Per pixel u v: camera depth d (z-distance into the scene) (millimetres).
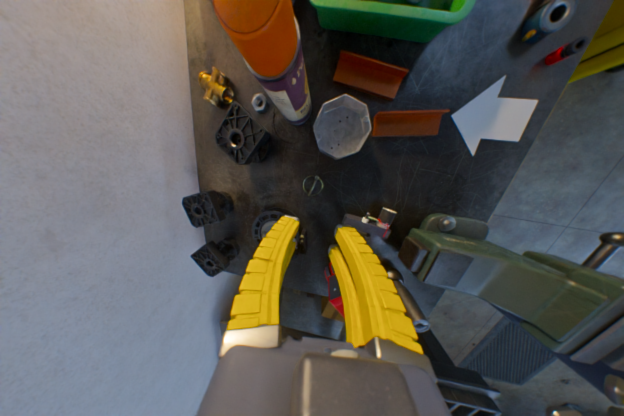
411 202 292
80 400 225
